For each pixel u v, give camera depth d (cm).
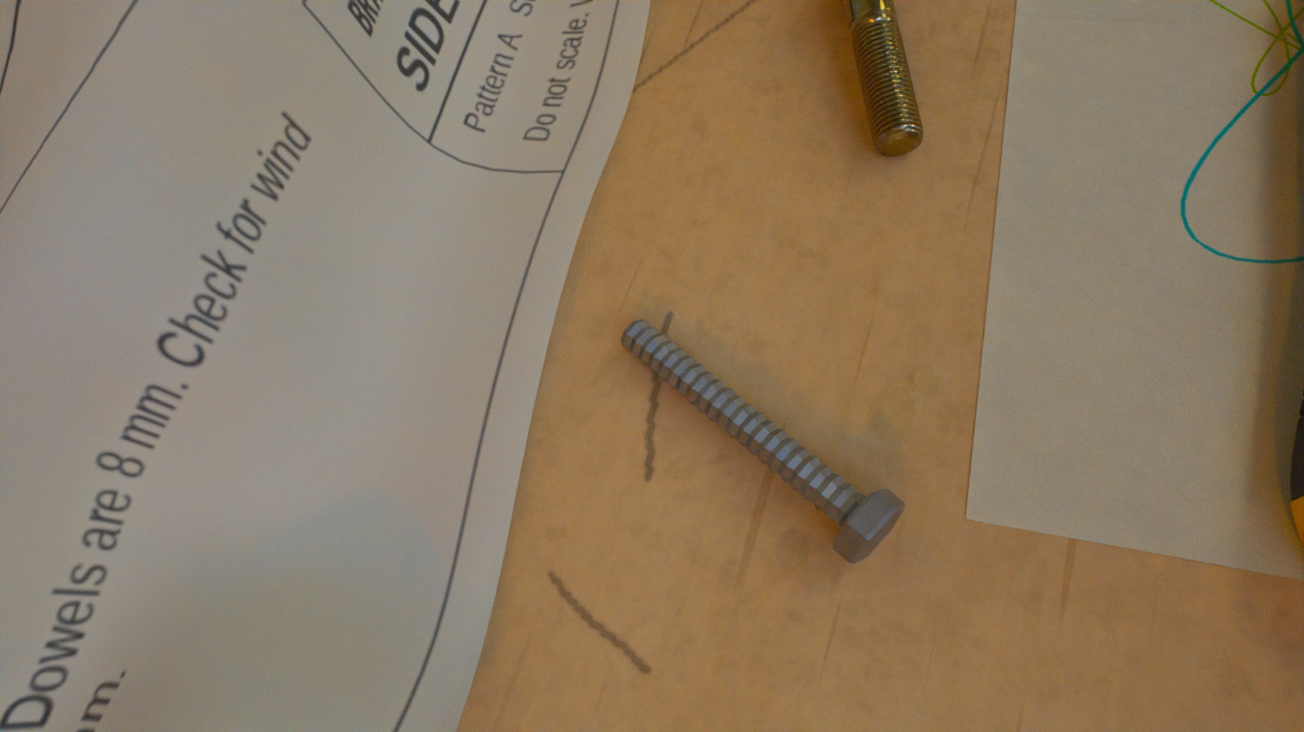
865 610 15.2
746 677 15.0
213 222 14.8
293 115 16.3
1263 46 18.8
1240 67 18.7
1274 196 17.3
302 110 16.4
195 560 15.5
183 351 14.6
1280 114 18.1
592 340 18.3
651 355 17.2
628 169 20.1
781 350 17.6
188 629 14.3
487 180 19.7
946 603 15.1
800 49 20.8
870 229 18.4
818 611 15.3
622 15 21.0
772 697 14.8
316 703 13.3
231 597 15.0
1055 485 15.6
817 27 21.0
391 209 18.6
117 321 13.8
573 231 18.2
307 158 16.7
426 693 14.4
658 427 17.3
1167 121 18.4
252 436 16.0
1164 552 14.8
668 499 16.6
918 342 17.2
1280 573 14.4
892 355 17.1
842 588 15.4
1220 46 19.0
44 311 13.2
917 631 14.9
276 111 15.9
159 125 14.1
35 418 13.8
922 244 18.1
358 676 14.1
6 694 13.8
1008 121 19.0
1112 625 14.5
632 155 20.2
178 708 12.9
